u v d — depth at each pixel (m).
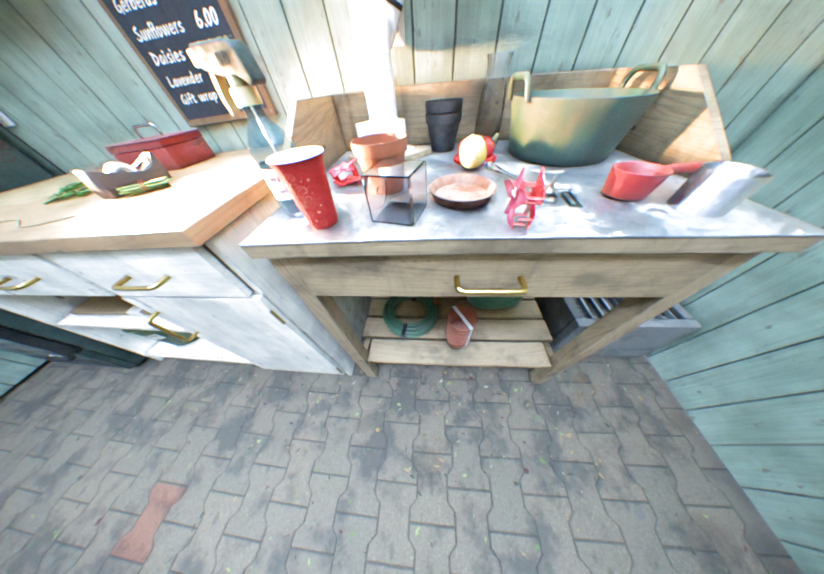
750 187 0.230
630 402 0.803
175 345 1.068
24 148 0.760
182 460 0.785
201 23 0.481
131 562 0.604
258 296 0.451
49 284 0.462
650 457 0.682
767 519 0.541
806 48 0.445
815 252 0.476
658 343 0.799
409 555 0.584
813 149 0.475
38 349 0.835
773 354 0.541
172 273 0.388
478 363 0.767
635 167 0.318
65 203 0.464
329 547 0.606
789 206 0.514
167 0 0.454
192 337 0.619
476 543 0.589
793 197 0.507
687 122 0.355
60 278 0.436
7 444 0.863
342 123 0.636
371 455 0.763
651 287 0.340
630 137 0.466
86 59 0.551
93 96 0.619
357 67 0.545
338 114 0.618
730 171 0.262
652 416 0.762
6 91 0.616
